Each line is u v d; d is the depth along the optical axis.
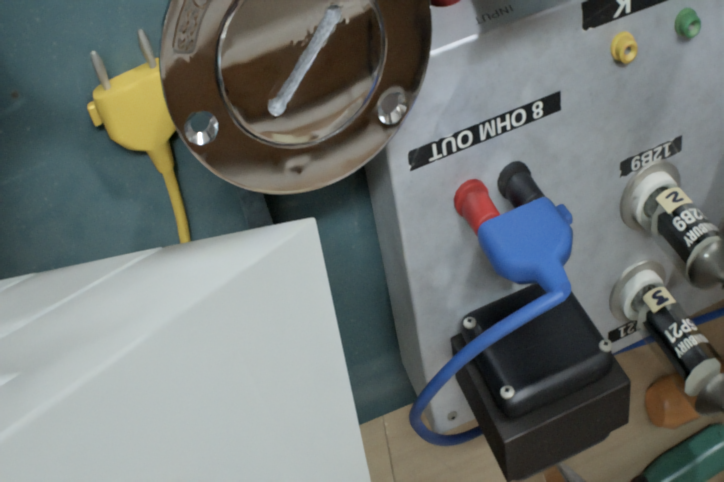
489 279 0.359
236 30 0.237
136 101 0.315
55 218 0.342
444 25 0.304
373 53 0.255
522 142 0.327
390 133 0.274
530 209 0.312
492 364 0.338
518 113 0.319
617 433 0.552
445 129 0.313
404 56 0.261
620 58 0.314
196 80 0.243
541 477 0.549
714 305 0.516
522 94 0.315
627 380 0.334
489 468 0.525
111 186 0.343
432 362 0.374
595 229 0.364
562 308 0.349
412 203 0.325
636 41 0.319
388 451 0.486
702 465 0.565
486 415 0.342
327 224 0.387
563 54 0.312
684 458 0.568
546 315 0.348
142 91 0.314
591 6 0.304
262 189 0.270
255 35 0.239
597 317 0.395
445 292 0.355
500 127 0.320
